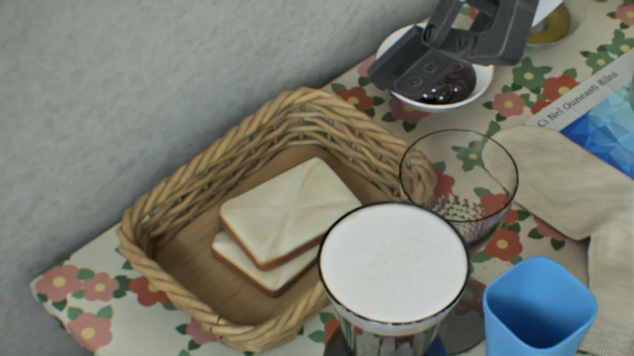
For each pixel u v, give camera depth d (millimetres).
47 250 993
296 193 1003
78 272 987
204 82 1011
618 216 1033
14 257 969
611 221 1026
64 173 953
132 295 978
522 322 944
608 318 990
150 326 963
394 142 1016
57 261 1010
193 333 961
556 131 1099
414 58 643
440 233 782
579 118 1114
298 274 975
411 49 643
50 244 991
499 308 913
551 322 934
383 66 650
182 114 1015
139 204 961
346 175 1046
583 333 874
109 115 951
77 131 935
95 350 950
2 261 961
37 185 939
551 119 1111
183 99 1004
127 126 974
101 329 958
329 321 975
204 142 1059
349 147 1045
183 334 960
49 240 987
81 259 994
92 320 962
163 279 925
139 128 986
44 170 934
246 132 1017
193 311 913
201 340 958
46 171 937
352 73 1130
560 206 1053
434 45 628
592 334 981
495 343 890
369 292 753
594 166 1080
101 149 968
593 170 1077
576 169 1076
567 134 1102
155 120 994
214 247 983
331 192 1005
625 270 1018
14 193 926
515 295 918
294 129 1054
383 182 1037
